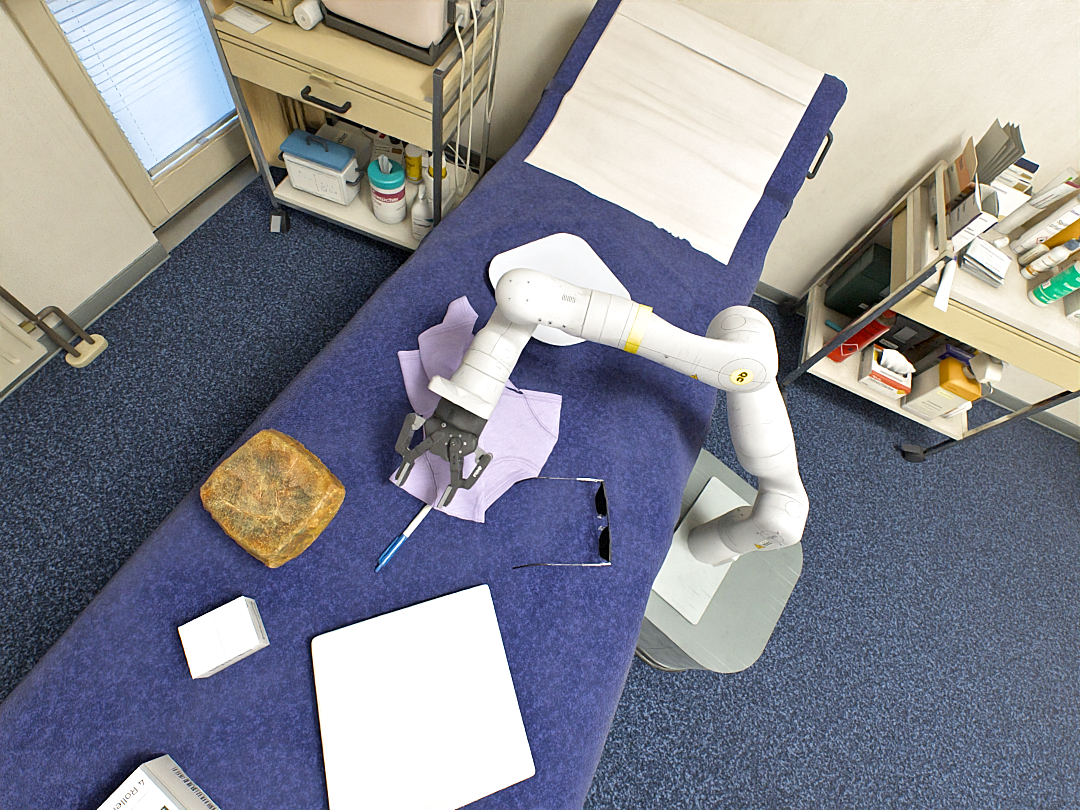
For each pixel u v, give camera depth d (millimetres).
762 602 1146
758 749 1275
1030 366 1331
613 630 722
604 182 1177
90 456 1282
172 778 533
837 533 1612
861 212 1644
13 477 1226
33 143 1132
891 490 1734
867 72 1345
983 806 1319
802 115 1206
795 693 1357
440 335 881
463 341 881
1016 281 1317
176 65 1449
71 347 1337
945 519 1723
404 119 1236
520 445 826
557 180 1154
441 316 916
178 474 1303
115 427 1326
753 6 1325
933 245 1318
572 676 681
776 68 1218
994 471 1869
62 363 1375
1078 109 1245
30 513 1198
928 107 1355
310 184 1587
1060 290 1232
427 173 1599
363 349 852
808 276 1909
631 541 790
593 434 861
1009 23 1172
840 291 1716
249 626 596
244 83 1441
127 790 504
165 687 593
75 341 1410
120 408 1351
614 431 871
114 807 497
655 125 1180
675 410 918
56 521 1201
